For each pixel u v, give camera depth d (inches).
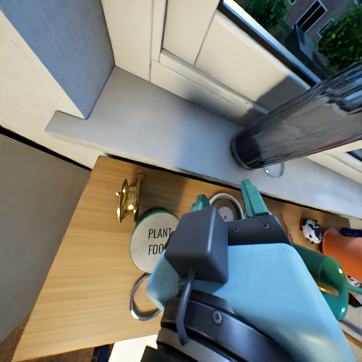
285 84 6.22
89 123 5.16
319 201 10.79
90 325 6.72
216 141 7.69
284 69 5.66
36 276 14.76
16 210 10.26
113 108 5.68
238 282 1.98
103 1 4.16
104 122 5.39
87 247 7.38
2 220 9.40
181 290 2.32
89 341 6.58
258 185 8.26
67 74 3.74
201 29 4.80
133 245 5.85
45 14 2.77
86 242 7.41
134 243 5.88
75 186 17.81
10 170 9.04
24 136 9.35
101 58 5.13
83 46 4.05
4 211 9.38
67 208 17.31
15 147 8.96
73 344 6.35
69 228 7.26
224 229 2.86
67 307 6.55
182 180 10.73
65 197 16.22
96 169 8.45
